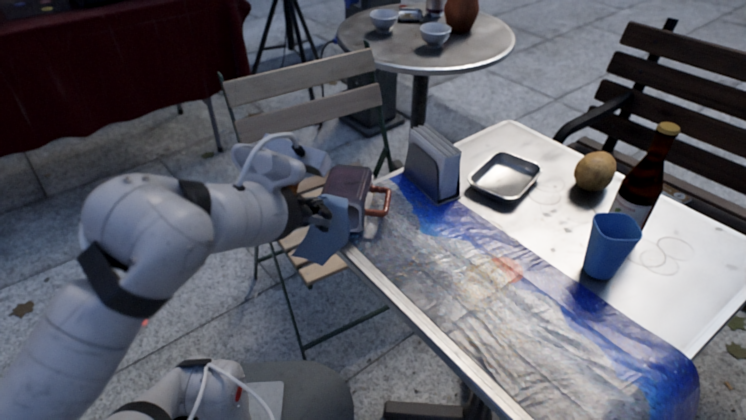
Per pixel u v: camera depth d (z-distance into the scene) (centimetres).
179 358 151.6
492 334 71.4
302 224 60.2
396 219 90.8
